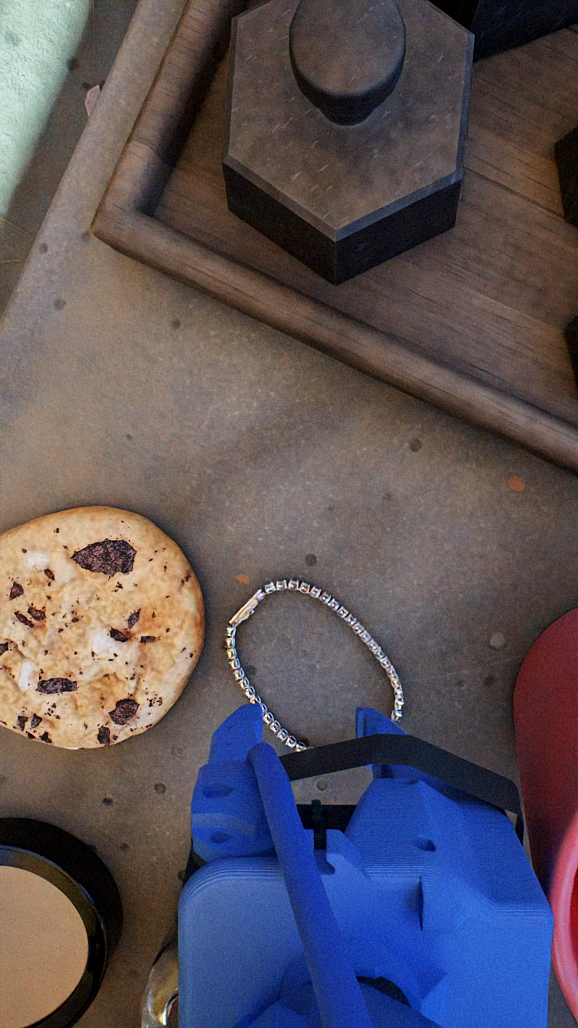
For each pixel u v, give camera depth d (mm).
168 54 181
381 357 188
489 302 198
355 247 174
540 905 109
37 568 208
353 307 200
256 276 188
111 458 217
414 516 215
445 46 156
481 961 108
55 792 233
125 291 210
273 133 160
